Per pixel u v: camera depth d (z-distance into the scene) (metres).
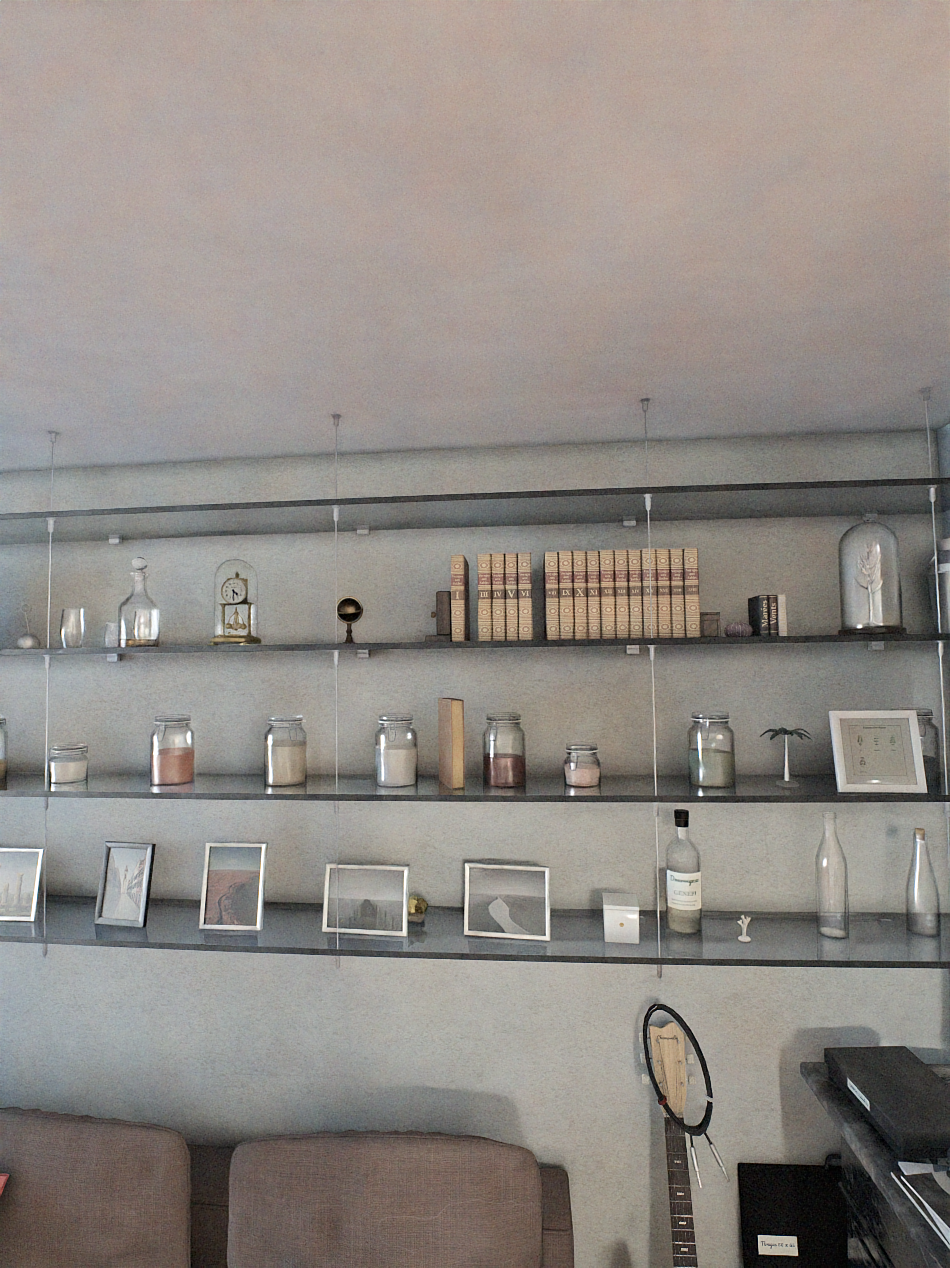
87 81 0.563
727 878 1.453
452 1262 1.126
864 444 1.471
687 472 1.506
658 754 1.481
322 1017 1.523
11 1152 1.226
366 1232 1.146
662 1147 1.437
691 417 1.375
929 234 0.784
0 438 1.429
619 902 1.310
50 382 1.160
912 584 1.447
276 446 1.521
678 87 0.581
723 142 0.645
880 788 1.214
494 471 1.549
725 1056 1.434
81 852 1.599
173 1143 1.224
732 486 1.250
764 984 1.434
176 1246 1.197
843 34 0.528
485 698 1.524
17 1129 1.242
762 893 1.444
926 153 0.656
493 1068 1.480
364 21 0.517
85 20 0.508
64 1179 1.197
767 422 1.405
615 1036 1.458
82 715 1.617
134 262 0.824
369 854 1.531
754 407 1.323
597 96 0.591
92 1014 1.576
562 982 1.475
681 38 0.534
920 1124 1.040
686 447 1.509
